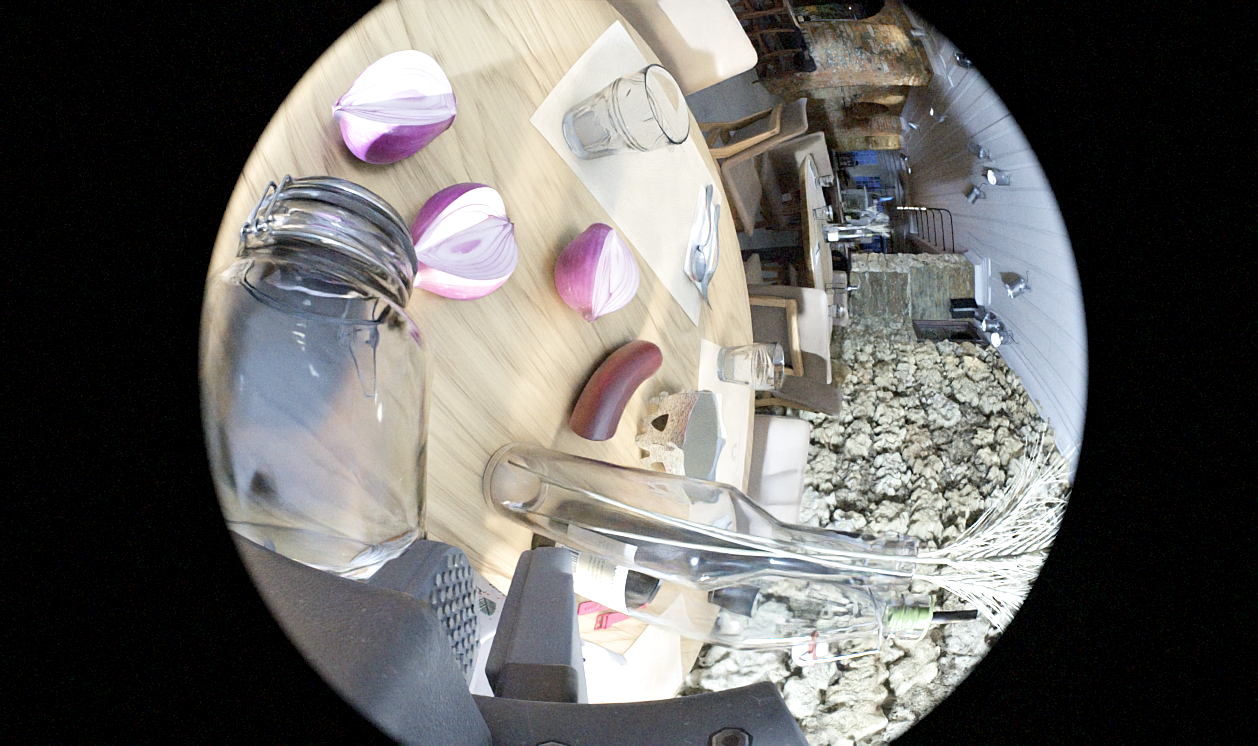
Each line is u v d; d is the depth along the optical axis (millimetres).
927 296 3906
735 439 742
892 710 689
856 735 644
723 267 668
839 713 755
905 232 10485
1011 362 2441
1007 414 1946
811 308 1414
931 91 3605
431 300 231
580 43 327
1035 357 1971
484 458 271
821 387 2471
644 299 452
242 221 108
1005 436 1666
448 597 72
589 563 271
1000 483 1435
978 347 2943
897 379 2870
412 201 210
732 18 544
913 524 1436
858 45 3197
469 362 260
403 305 154
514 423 296
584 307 307
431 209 180
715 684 1021
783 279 2569
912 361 3073
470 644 78
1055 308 1558
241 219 107
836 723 723
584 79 339
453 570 79
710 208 584
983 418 1973
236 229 105
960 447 1848
